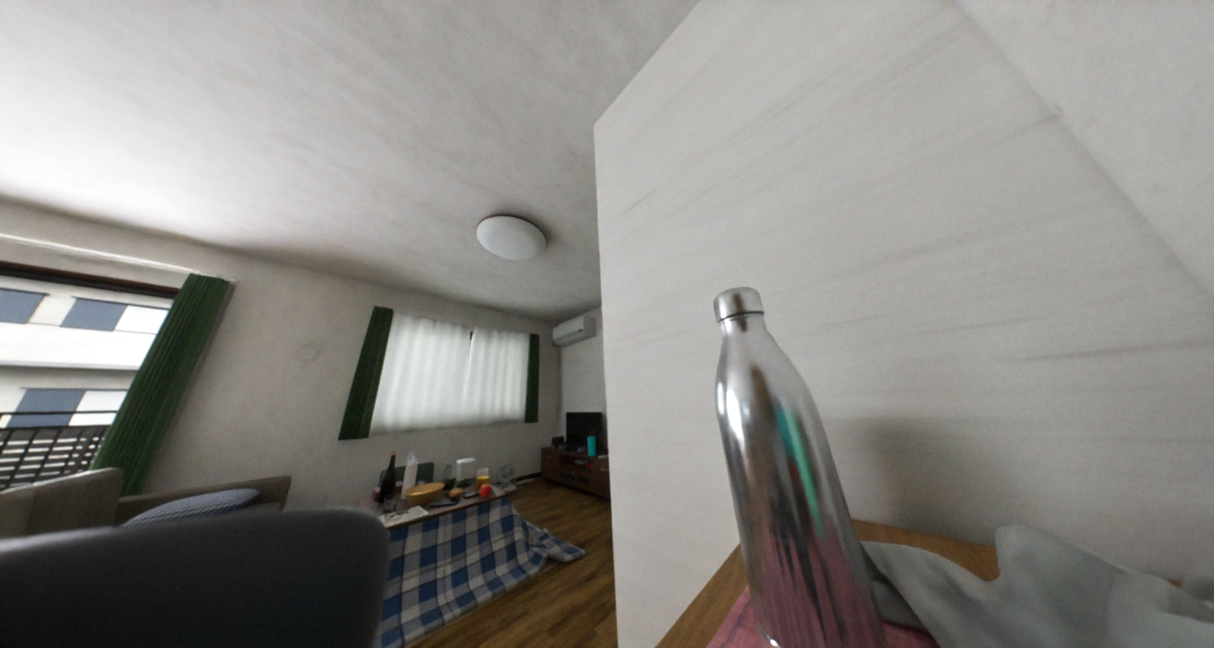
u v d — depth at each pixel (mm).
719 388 231
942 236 390
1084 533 274
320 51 955
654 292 789
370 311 2669
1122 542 258
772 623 170
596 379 3464
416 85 1078
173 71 976
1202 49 203
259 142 1264
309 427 2175
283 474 2015
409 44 953
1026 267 331
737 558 304
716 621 218
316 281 2431
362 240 2042
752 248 597
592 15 905
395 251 2206
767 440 188
